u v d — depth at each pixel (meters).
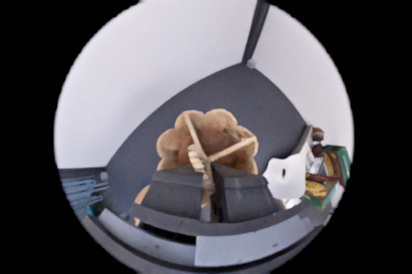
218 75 0.315
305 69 0.119
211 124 0.229
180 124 0.175
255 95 0.281
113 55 0.069
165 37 0.107
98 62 0.055
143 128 0.297
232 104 0.280
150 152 0.274
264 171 0.226
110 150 0.260
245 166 0.175
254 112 0.268
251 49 0.225
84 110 0.087
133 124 0.278
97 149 0.192
